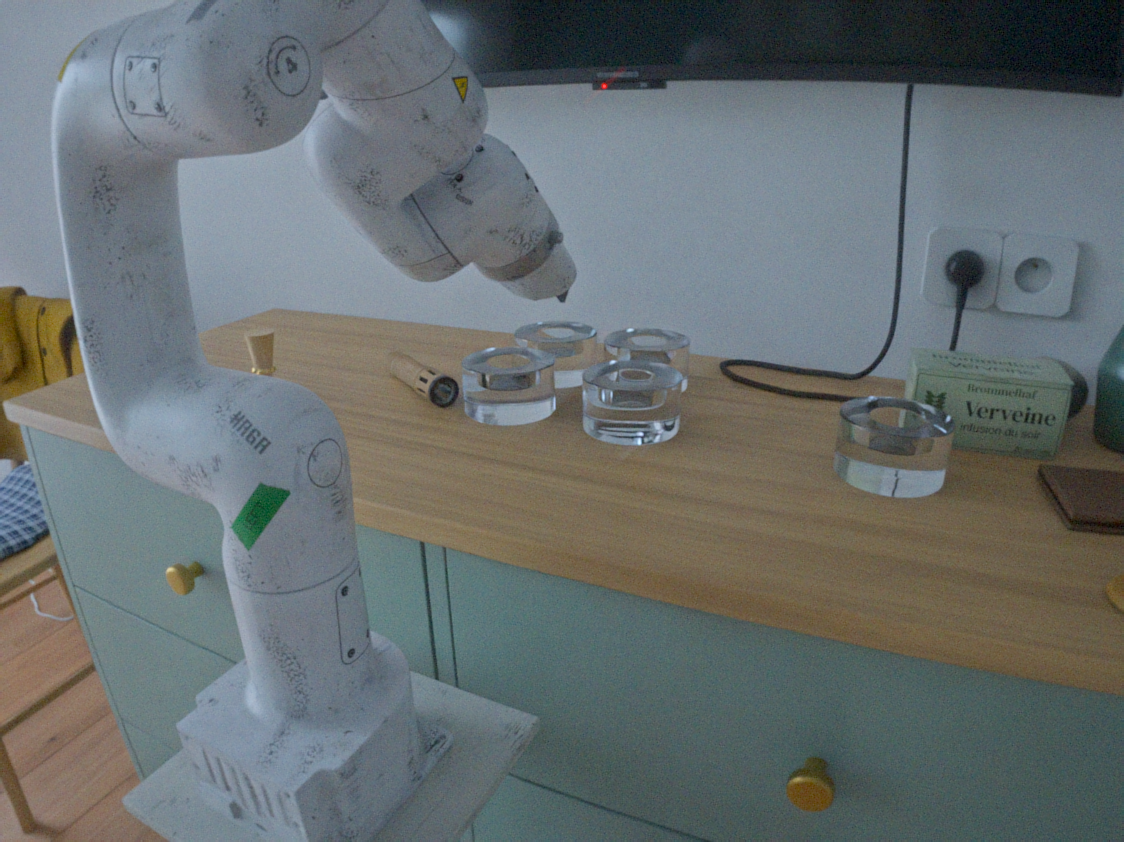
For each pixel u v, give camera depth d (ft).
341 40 1.253
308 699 1.409
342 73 1.315
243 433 1.231
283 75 1.063
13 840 3.544
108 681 3.029
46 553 3.762
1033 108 2.182
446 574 1.858
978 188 2.340
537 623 1.774
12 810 3.741
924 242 2.474
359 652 1.466
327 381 2.707
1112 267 2.228
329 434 1.299
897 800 1.513
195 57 0.993
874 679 1.443
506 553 1.697
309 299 3.749
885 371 2.678
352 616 1.431
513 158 1.754
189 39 0.994
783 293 2.747
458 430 2.257
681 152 2.732
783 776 1.621
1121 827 1.303
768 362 2.859
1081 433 2.147
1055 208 2.252
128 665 2.865
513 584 1.764
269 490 1.236
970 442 2.034
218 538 2.234
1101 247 2.225
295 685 1.393
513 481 1.934
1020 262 2.327
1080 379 2.151
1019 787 1.378
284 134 1.126
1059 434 1.933
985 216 2.359
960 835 1.474
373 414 2.391
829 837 1.625
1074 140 2.158
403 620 1.979
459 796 1.556
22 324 4.197
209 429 1.254
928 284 2.482
